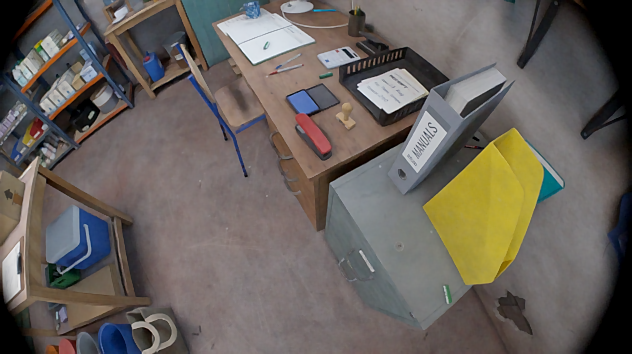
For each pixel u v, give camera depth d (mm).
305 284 1145
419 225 544
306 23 968
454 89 347
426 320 436
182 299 1109
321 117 676
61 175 1592
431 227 539
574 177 364
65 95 1278
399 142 752
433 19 602
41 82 1168
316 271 1174
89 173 1564
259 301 1110
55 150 1617
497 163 288
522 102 463
